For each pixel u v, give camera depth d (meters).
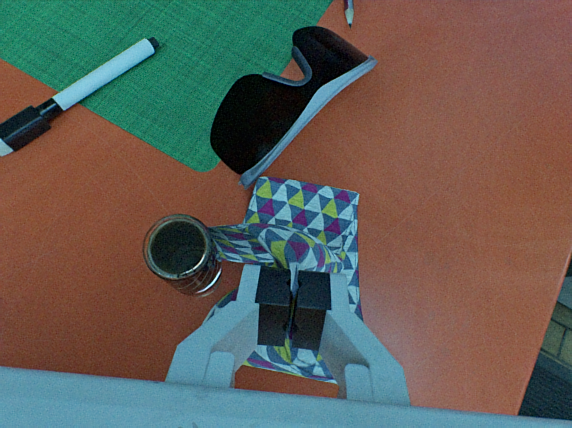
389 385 0.088
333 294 0.112
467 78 0.311
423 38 0.319
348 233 0.246
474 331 0.253
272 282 0.114
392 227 0.268
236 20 0.305
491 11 0.335
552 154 0.298
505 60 0.321
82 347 0.228
